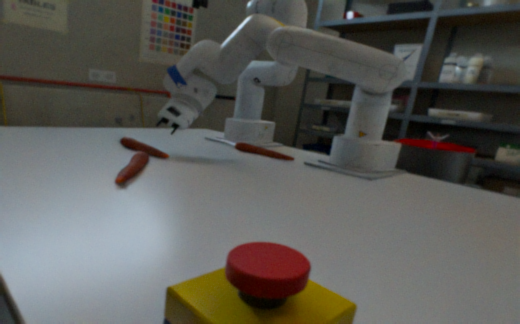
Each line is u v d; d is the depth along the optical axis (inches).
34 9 73.03
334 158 30.49
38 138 30.51
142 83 94.27
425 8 82.06
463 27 87.10
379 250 13.86
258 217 16.22
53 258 10.65
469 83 77.29
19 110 69.02
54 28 76.50
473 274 12.58
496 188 78.40
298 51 25.01
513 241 16.56
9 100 67.66
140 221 14.27
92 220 13.86
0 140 27.89
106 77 86.97
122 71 89.60
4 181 17.61
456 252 14.48
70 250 11.26
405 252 13.93
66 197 16.21
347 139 29.86
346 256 12.99
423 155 62.68
